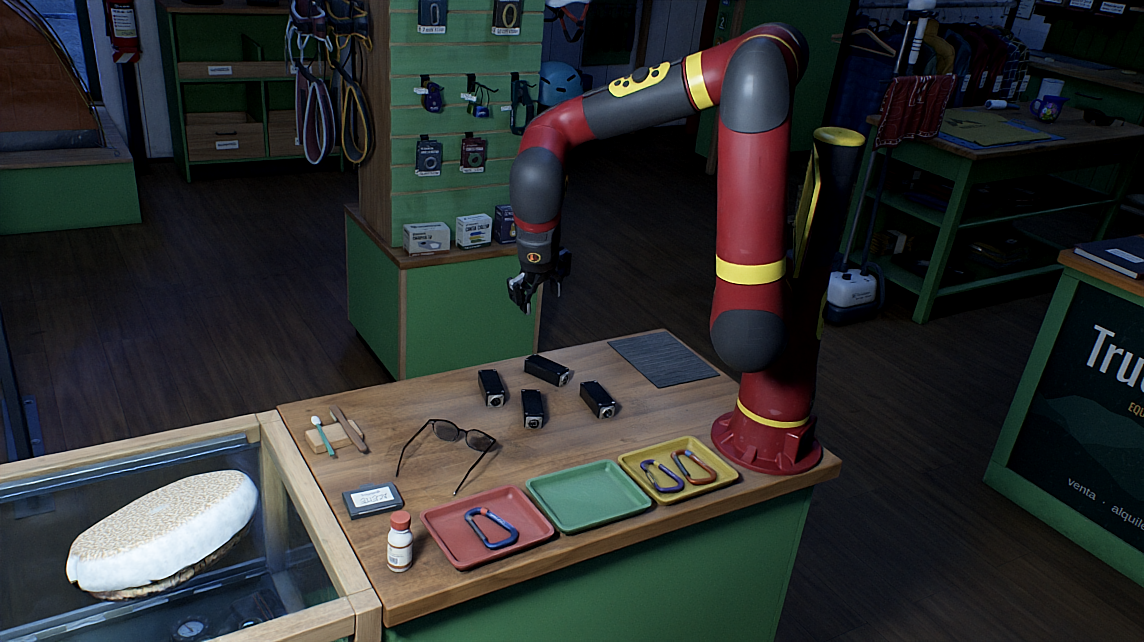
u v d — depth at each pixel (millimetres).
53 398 3319
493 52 3179
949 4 4972
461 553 1432
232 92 5565
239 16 5400
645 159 6592
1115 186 4923
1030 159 4377
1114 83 6006
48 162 4411
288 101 5749
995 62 5090
